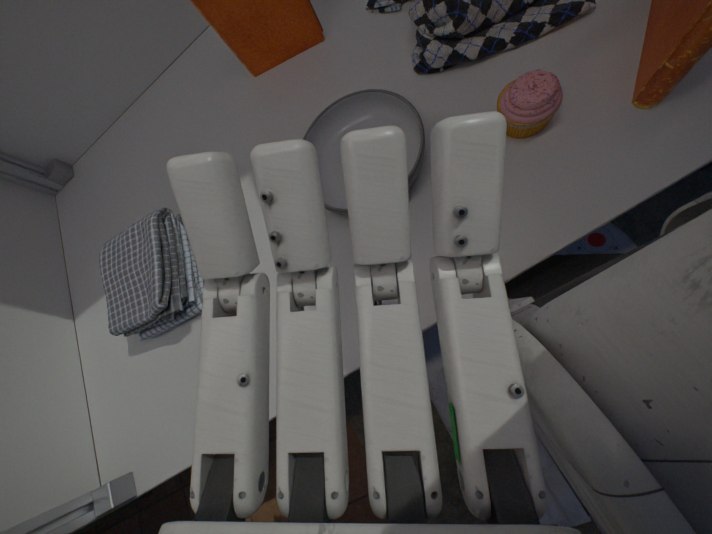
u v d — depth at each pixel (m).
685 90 0.288
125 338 0.516
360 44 0.448
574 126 0.319
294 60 0.493
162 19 0.559
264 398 0.072
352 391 1.075
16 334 0.492
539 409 0.096
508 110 0.311
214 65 0.570
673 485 0.079
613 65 0.316
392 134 0.057
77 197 0.663
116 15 0.524
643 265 0.077
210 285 0.076
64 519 0.397
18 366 0.471
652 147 0.290
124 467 0.461
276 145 0.060
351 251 0.388
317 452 0.065
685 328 0.070
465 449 0.058
